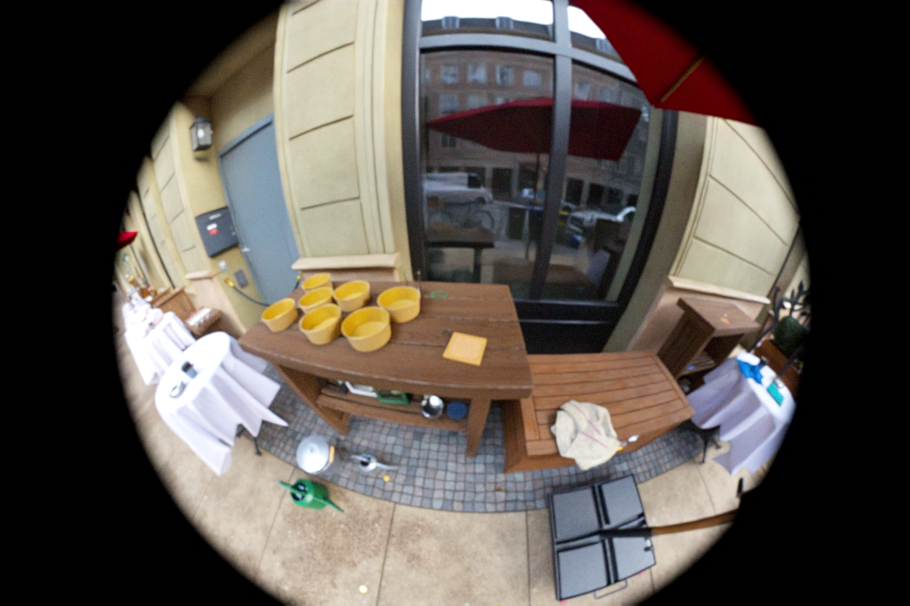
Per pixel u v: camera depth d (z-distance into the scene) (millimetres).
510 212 2338
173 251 927
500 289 822
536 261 1140
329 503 563
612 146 1417
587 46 737
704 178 482
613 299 1412
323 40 291
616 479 658
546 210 944
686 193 602
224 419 510
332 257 915
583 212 2217
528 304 1280
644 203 962
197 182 655
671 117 471
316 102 479
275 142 812
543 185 2098
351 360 483
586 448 519
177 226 719
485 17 643
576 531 471
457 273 2523
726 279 747
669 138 550
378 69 429
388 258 879
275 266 1447
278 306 619
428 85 1476
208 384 451
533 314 1333
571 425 616
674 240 758
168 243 833
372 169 688
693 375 1045
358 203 768
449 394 459
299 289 825
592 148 1728
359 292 776
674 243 761
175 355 736
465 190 2224
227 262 1191
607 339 1436
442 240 2614
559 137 715
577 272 2548
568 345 1478
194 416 364
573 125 1609
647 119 846
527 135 1773
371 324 605
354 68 415
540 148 1843
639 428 556
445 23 724
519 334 587
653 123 652
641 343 1110
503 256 2687
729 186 427
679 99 320
